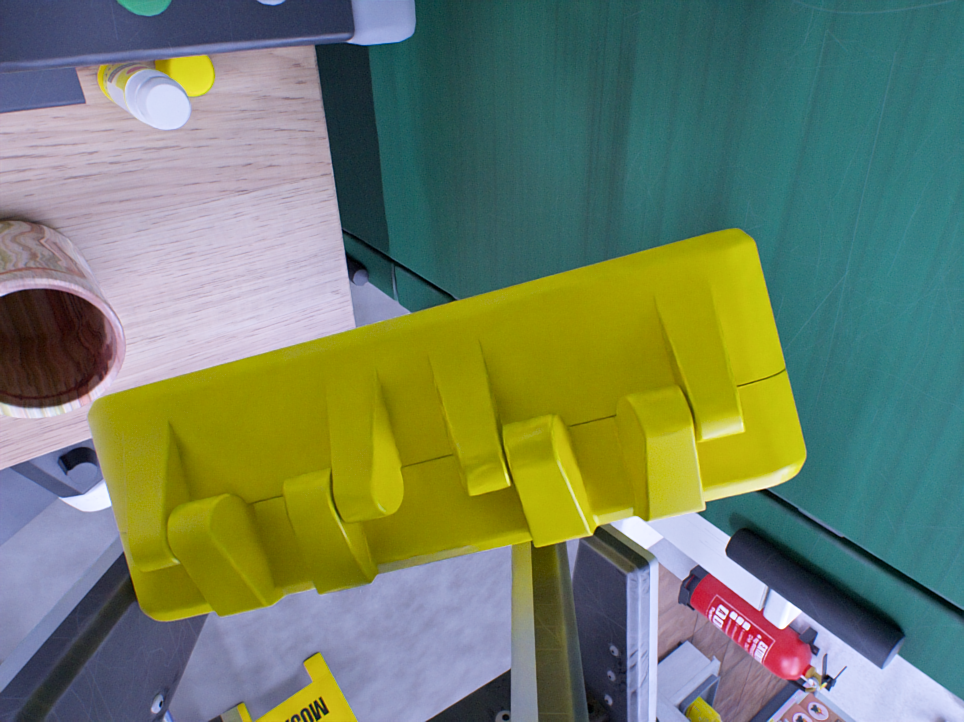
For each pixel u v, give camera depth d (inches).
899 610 11.00
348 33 9.50
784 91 9.63
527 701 2.98
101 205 15.08
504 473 3.02
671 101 11.26
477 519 3.35
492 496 3.34
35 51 7.48
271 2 8.58
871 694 77.34
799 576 12.02
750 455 3.20
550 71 13.38
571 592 3.74
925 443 9.65
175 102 11.65
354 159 22.29
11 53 7.37
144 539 3.20
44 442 16.51
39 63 7.56
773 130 9.96
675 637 137.07
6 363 13.44
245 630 63.32
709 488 3.24
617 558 6.36
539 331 3.27
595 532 6.68
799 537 12.21
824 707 220.30
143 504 3.29
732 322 3.18
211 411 3.46
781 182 10.13
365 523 3.41
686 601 89.36
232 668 64.40
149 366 17.30
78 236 15.06
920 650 10.93
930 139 8.32
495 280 17.63
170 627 4.14
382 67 18.76
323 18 9.19
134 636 3.74
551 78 13.42
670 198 11.97
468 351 3.27
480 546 3.39
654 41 11.15
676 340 3.07
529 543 4.05
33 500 39.47
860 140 9.00
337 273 19.50
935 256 8.72
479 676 94.39
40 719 3.00
